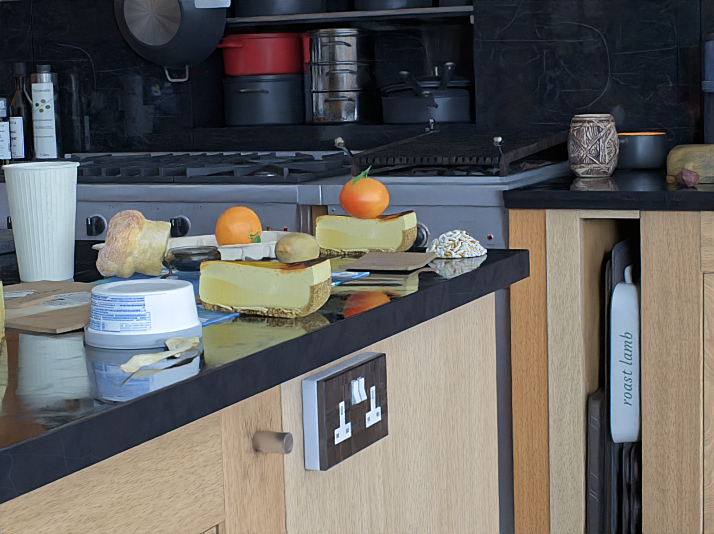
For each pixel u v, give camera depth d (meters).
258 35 3.887
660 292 2.760
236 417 1.312
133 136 3.982
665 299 2.758
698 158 2.835
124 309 1.304
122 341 1.303
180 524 1.232
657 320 2.769
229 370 1.227
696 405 2.759
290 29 4.148
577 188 2.822
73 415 1.053
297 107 3.943
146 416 1.116
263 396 1.356
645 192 2.722
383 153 3.160
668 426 2.786
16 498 1.034
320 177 3.227
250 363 1.259
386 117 3.747
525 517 2.934
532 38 3.492
